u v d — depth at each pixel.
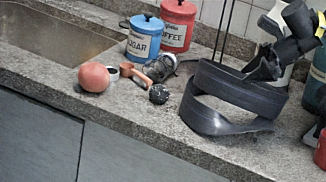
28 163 2.182
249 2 2.280
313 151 1.956
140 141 1.937
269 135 1.985
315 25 1.887
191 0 2.359
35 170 2.181
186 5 2.289
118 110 1.952
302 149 1.955
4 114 2.151
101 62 2.164
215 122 1.910
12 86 2.050
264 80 1.842
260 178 1.825
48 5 2.439
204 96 2.103
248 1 2.280
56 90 1.991
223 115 2.031
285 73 2.165
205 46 2.386
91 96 1.988
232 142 1.920
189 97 1.952
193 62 2.274
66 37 2.450
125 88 2.059
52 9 2.439
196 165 1.891
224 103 2.090
